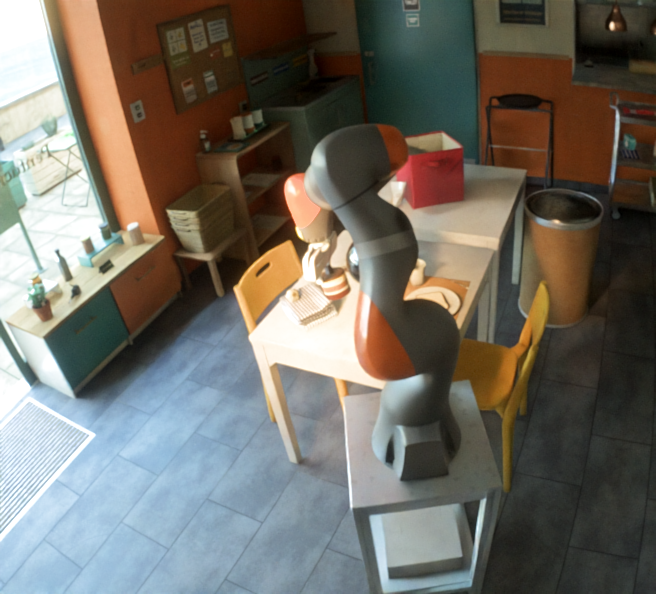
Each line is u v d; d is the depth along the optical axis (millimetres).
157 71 3019
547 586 1670
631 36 4360
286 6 4073
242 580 1858
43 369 2825
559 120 3934
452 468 1309
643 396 2330
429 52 4033
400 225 1111
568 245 2534
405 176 2532
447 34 3878
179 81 3196
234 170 3417
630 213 3781
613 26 3334
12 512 2151
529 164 4272
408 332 1113
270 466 2324
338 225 4129
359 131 1086
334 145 1071
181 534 2053
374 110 4560
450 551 1625
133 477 2328
